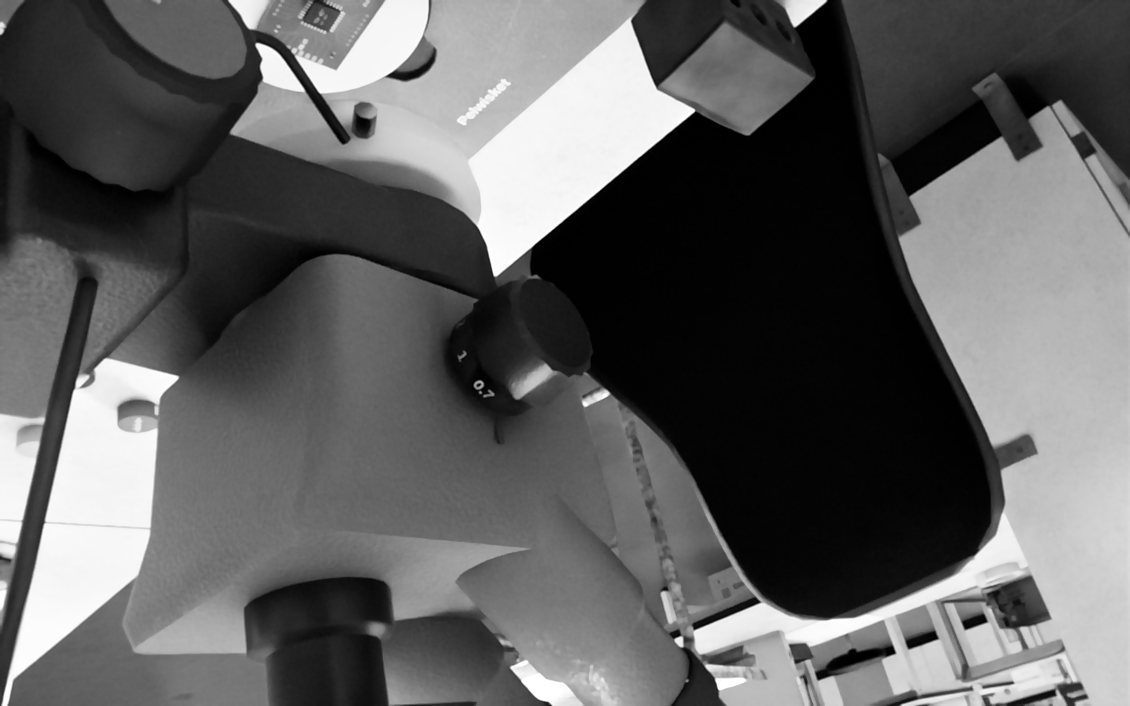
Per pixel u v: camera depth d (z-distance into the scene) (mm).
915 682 3959
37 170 206
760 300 715
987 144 1833
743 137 706
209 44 209
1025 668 3974
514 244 638
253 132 308
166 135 206
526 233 630
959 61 1743
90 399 685
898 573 666
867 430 652
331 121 292
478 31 430
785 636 2472
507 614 268
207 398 276
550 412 294
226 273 267
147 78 193
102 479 800
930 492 617
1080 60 1826
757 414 736
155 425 712
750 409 741
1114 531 1556
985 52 1738
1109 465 1579
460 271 299
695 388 779
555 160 571
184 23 206
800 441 704
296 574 235
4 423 687
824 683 10176
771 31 468
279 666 239
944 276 1844
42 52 195
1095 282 1647
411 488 233
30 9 199
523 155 560
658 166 808
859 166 639
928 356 627
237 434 257
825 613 723
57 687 3985
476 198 345
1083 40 1774
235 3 385
